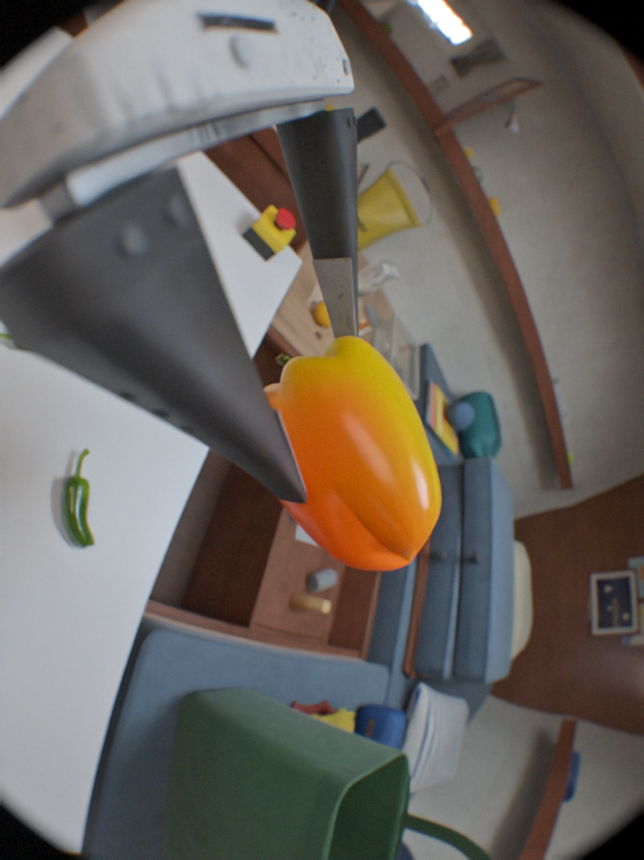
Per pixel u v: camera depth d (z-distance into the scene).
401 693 0.814
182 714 0.370
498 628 0.824
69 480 0.270
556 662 1.369
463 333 1.518
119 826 0.249
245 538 1.008
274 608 0.851
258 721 0.338
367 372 0.141
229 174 0.838
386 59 0.802
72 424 0.299
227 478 1.294
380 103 1.032
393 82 0.957
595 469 1.626
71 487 0.268
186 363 0.051
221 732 0.316
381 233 1.138
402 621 0.892
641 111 0.485
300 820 0.207
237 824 0.235
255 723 0.331
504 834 0.585
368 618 0.939
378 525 0.131
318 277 0.160
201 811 0.269
